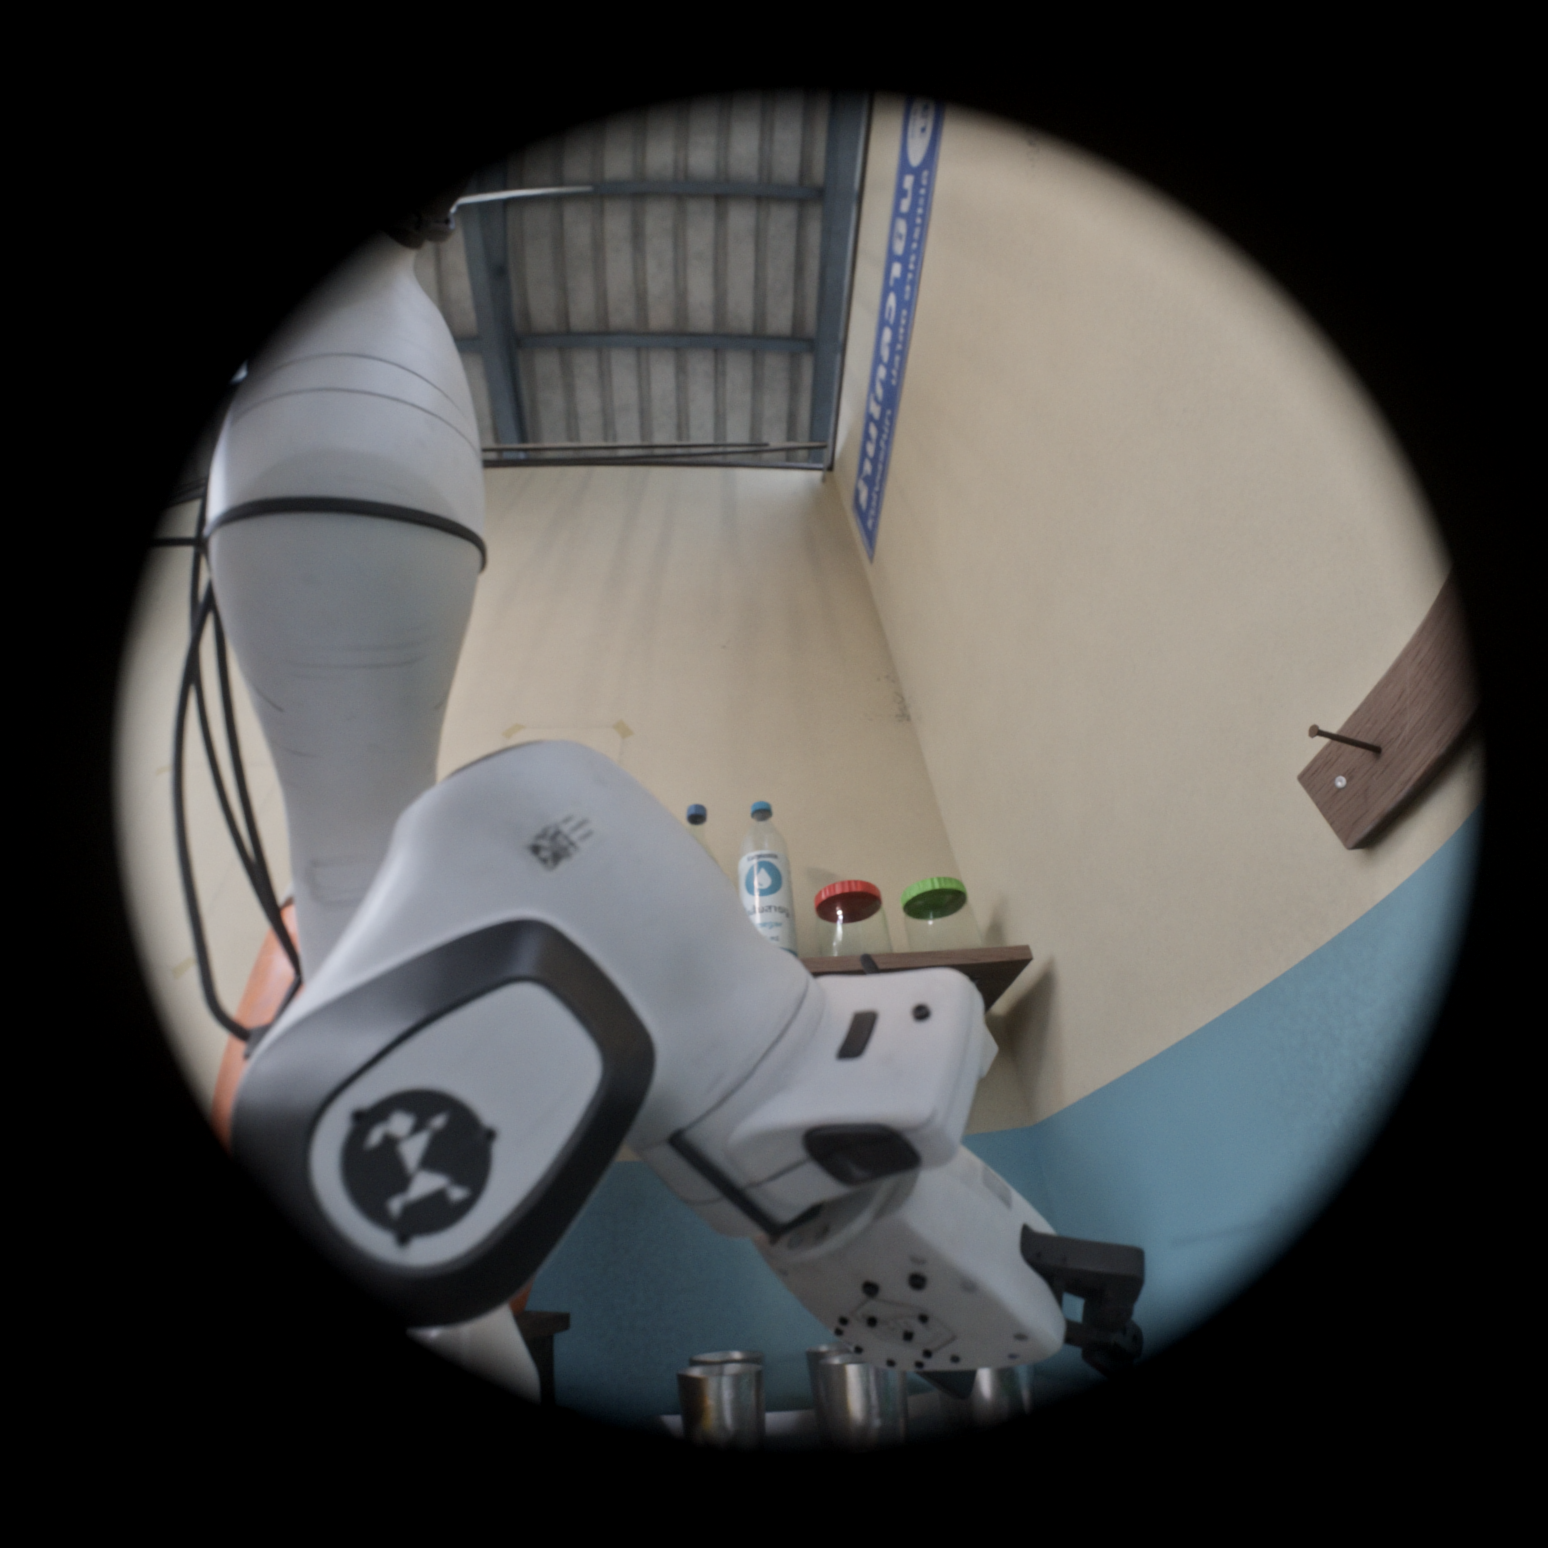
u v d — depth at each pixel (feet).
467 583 0.739
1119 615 1.857
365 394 0.598
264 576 0.574
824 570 5.372
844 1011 0.663
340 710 0.716
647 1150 0.592
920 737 3.916
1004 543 2.653
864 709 4.131
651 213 7.763
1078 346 1.955
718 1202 0.583
